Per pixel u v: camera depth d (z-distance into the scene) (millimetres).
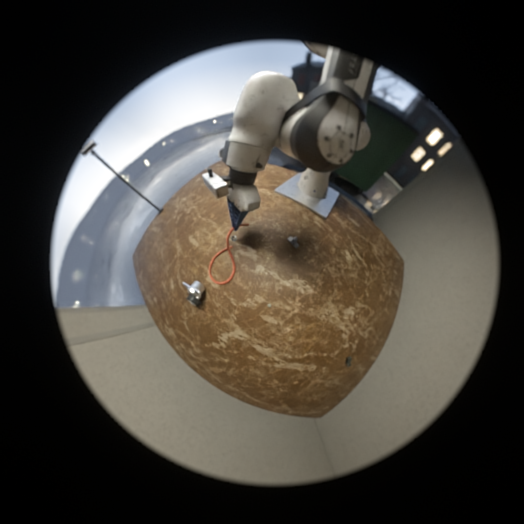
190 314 287
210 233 370
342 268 353
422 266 325
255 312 307
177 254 342
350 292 331
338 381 220
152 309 263
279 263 349
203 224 380
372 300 323
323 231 389
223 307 305
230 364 247
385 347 349
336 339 285
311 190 387
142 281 290
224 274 333
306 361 262
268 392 212
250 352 269
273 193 432
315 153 70
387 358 267
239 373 237
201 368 223
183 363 326
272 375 243
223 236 367
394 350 262
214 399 213
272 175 478
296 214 403
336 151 60
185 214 398
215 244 358
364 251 379
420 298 268
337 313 311
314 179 330
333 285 337
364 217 437
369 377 266
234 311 304
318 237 380
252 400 190
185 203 420
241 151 95
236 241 364
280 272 342
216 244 358
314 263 354
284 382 232
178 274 321
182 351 234
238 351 267
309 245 370
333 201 424
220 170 506
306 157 82
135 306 297
